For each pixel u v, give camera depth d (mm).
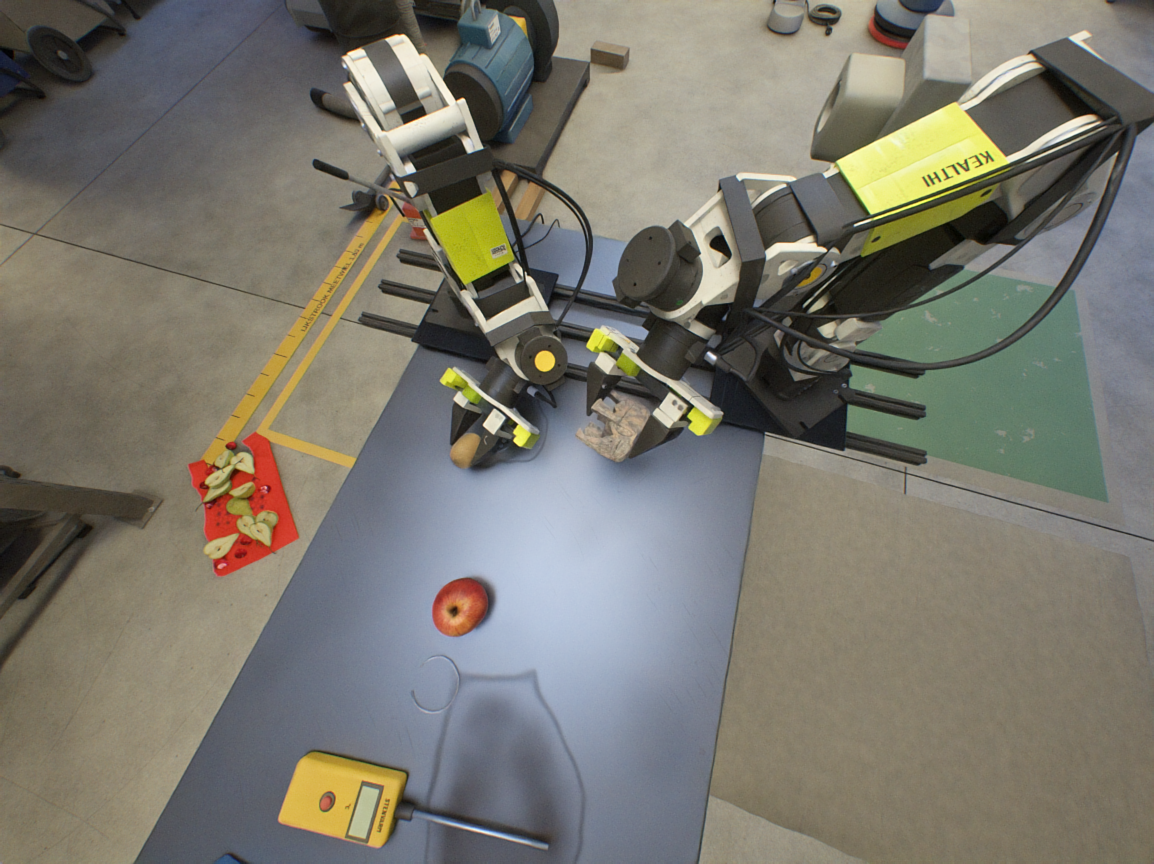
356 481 585
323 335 1641
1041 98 243
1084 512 1285
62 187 2027
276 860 431
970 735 1073
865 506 1303
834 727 1088
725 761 1068
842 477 1351
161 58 2434
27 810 1093
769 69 2208
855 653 1150
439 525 557
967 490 1334
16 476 1444
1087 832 996
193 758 467
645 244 294
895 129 369
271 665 500
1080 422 1384
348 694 485
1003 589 1200
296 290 1735
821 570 1235
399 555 544
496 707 475
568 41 2373
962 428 1390
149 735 1145
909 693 1111
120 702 1178
